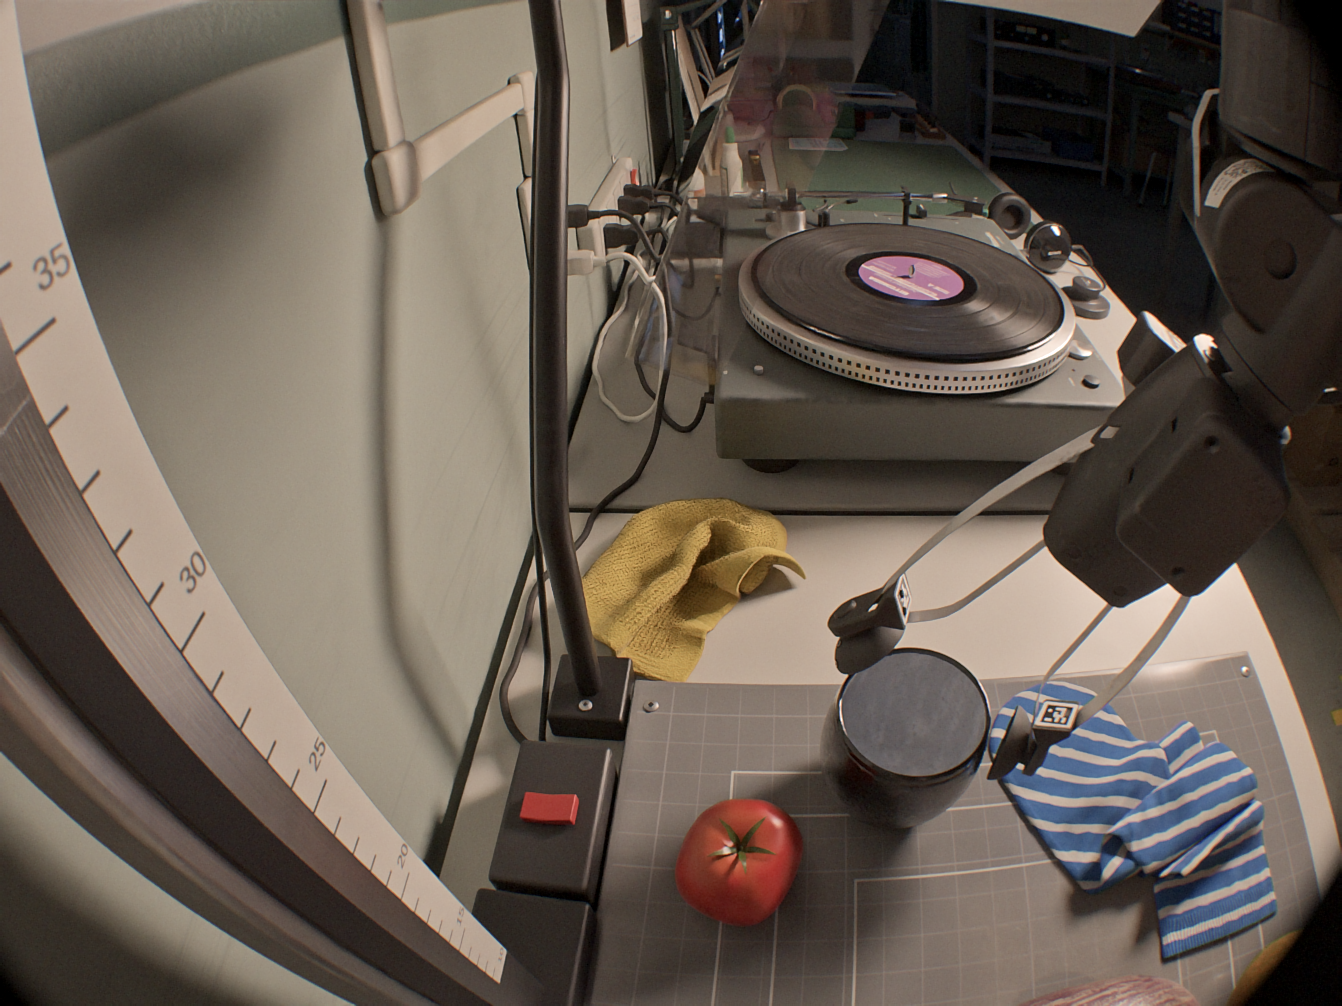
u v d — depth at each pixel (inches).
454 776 16.55
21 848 4.49
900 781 11.51
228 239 8.59
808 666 18.05
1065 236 33.97
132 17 5.74
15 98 2.01
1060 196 137.83
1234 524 6.09
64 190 5.47
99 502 2.96
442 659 16.26
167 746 3.21
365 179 12.23
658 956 11.82
